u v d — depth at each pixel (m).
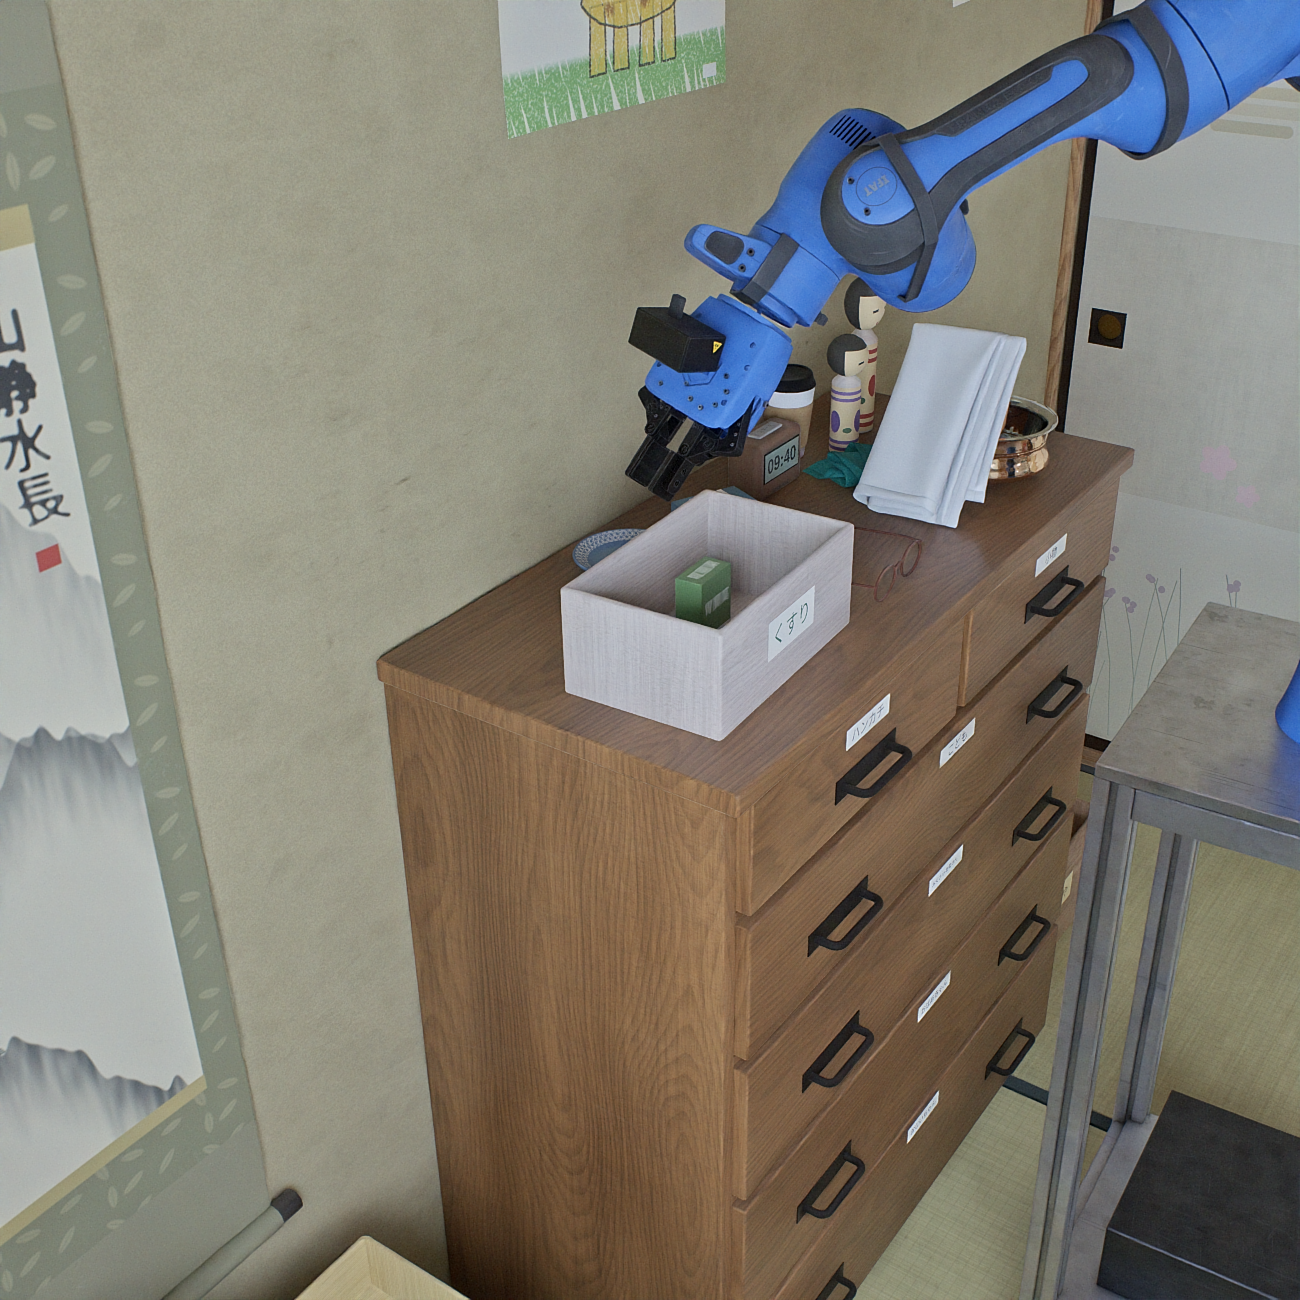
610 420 1.812
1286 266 2.633
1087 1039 1.718
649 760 1.423
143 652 1.337
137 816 1.384
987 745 1.879
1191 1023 2.565
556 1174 1.792
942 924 1.924
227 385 1.343
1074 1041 1.738
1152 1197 1.945
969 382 1.837
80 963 1.377
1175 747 1.588
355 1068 1.754
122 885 1.392
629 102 1.679
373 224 1.429
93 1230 1.476
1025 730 1.980
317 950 1.645
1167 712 1.644
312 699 1.535
